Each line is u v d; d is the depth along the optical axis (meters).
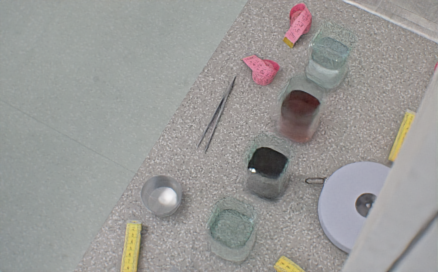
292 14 1.185
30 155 2.072
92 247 1.016
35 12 2.310
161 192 1.054
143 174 1.068
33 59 2.225
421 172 0.228
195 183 1.061
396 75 1.145
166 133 1.100
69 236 1.957
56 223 1.974
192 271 0.999
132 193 1.054
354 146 1.087
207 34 2.262
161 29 2.272
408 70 1.149
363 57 1.161
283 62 1.157
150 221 1.034
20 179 2.036
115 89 2.172
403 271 0.312
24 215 1.985
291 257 1.008
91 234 1.960
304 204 1.045
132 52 2.233
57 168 2.052
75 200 2.006
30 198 2.009
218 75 1.146
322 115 1.112
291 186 1.058
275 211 1.040
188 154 1.083
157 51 2.234
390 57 1.160
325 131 1.099
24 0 2.334
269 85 1.137
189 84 2.178
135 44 2.247
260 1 1.213
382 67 1.152
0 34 2.272
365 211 1.003
